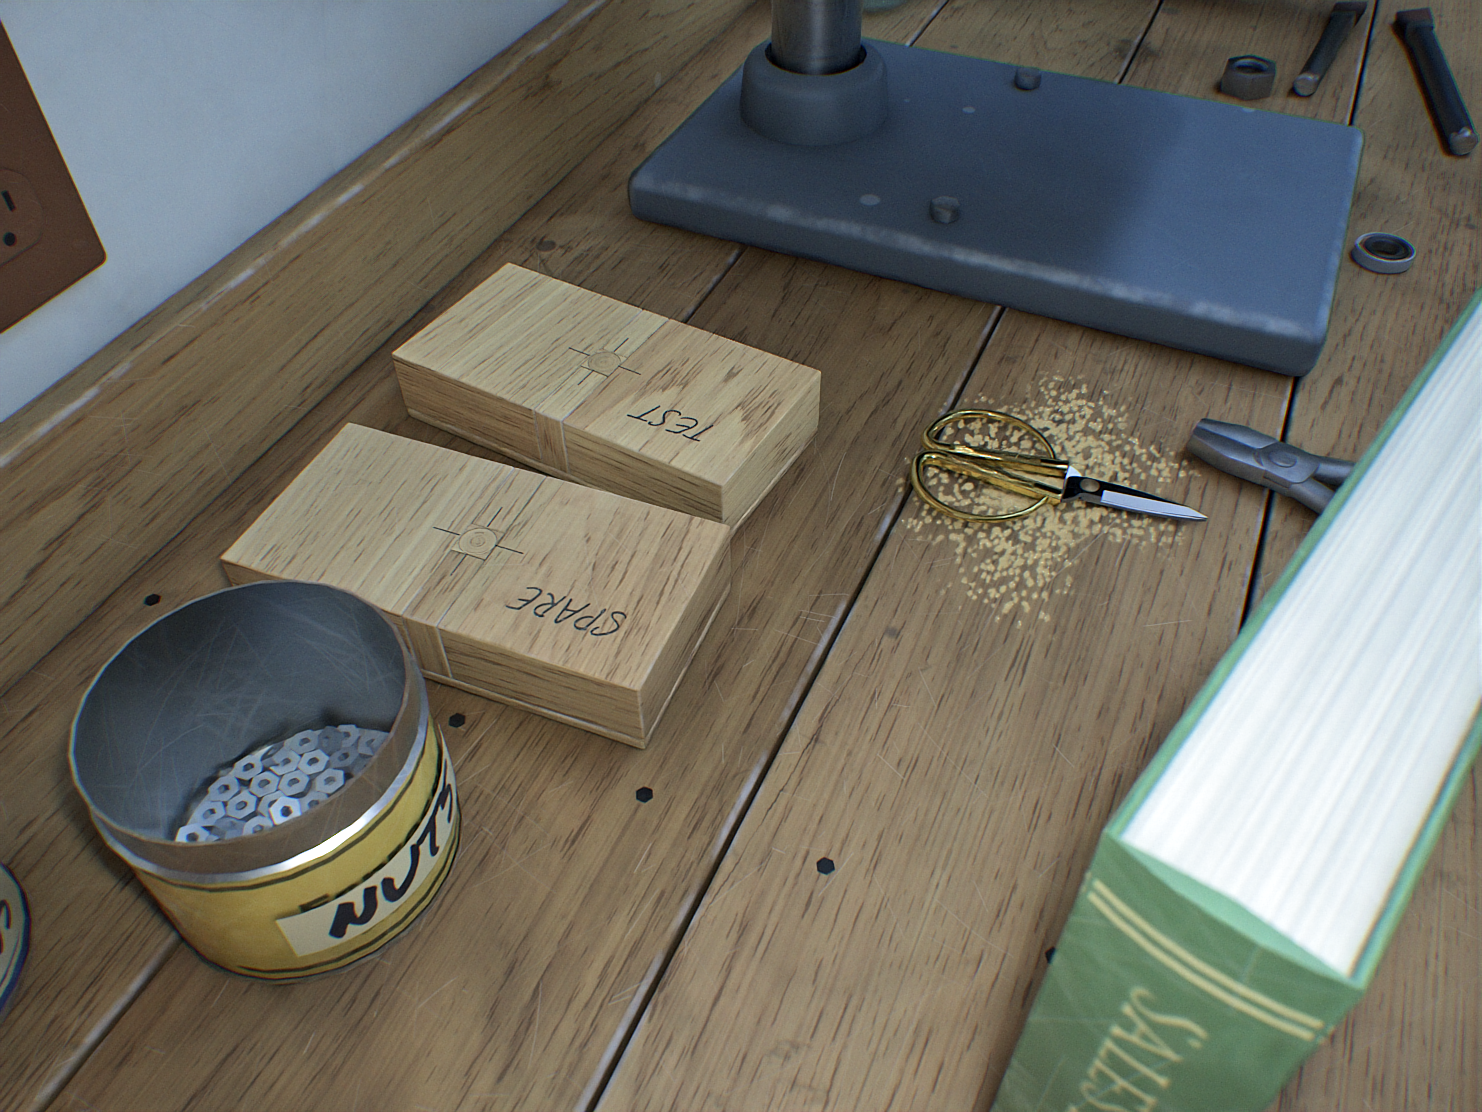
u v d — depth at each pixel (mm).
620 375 538
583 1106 359
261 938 362
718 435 509
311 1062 367
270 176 541
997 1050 368
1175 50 851
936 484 543
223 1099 360
